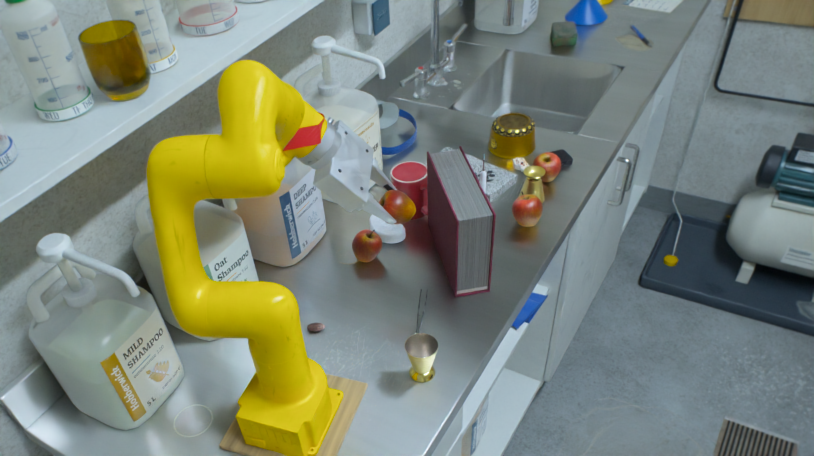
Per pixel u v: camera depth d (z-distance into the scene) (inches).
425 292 49.83
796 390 81.38
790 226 85.51
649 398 82.90
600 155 59.72
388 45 69.48
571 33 74.67
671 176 103.08
